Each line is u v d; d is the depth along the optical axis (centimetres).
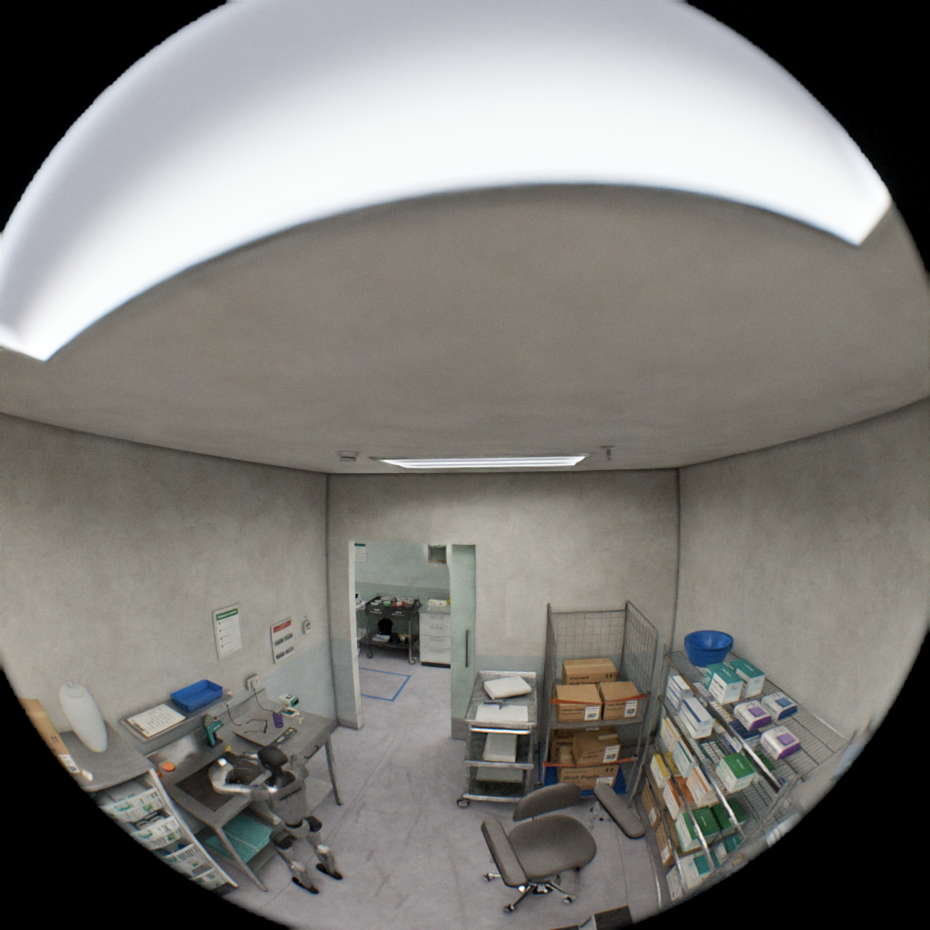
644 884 73.9
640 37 7.3
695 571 233.6
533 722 198.6
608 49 8.9
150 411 81.7
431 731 304.8
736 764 83.6
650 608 266.5
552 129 15.5
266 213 21.6
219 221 21.2
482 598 294.7
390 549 552.7
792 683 97.3
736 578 174.1
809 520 112.3
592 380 65.3
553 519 292.6
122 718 91.4
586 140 15.9
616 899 67.5
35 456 77.6
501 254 30.2
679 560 266.0
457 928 61.9
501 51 10.3
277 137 14.9
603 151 16.6
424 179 20.2
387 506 320.4
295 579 272.3
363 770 232.6
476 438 133.3
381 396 77.7
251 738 152.1
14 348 25.8
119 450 126.6
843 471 90.4
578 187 19.5
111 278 23.4
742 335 40.3
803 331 34.8
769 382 57.2
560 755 210.6
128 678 106.6
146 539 139.8
